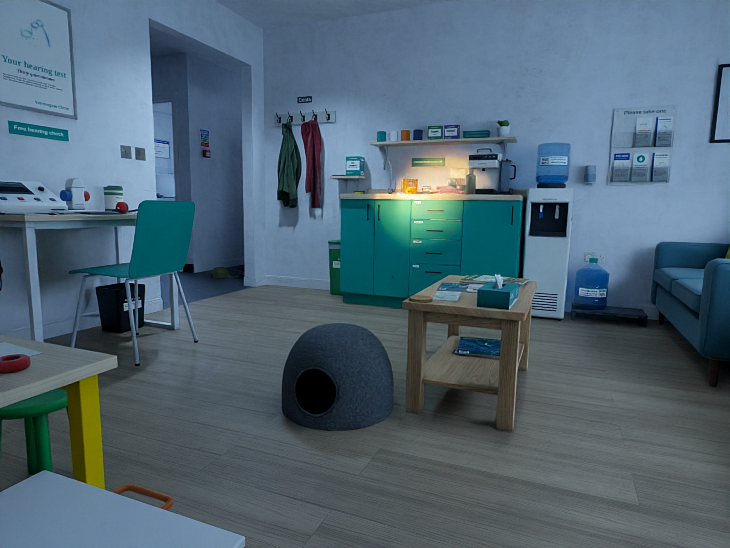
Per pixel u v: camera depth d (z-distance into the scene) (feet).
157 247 8.114
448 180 12.871
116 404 6.292
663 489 4.574
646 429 5.830
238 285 15.777
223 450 5.161
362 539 3.815
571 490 4.532
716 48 10.716
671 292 9.358
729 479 4.765
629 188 11.703
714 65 10.767
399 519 4.067
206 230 19.052
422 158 13.563
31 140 8.794
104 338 9.345
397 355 8.585
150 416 5.955
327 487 4.513
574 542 3.822
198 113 18.199
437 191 11.854
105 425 5.694
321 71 14.434
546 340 9.743
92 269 8.198
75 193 8.809
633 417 6.164
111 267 8.505
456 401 6.580
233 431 5.598
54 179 9.239
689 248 10.708
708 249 10.571
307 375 6.882
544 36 12.009
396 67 13.543
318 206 15.019
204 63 18.311
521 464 4.980
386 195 12.121
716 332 7.063
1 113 8.301
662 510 4.251
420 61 13.265
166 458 4.979
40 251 9.086
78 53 9.510
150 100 11.209
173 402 6.387
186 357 8.272
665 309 9.992
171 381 7.141
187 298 13.454
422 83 13.318
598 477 4.761
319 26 14.281
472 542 3.802
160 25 11.467
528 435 5.623
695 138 11.069
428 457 5.088
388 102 13.757
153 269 8.212
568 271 12.467
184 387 6.916
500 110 12.622
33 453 4.593
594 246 12.159
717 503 4.368
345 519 4.056
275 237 15.783
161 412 6.074
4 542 2.082
